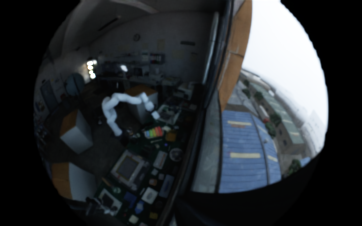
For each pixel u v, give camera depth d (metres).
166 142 1.106
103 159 1.234
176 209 0.211
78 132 0.973
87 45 2.627
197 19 1.524
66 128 0.727
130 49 2.633
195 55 2.256
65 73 1.829
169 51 2.392
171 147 1.057
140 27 1.982
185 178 0.455
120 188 0.533
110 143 1.582
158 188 0.644
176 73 2.810
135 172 0.679
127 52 2.745
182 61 2.493
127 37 2.301
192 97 2.173
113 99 0.675
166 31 1.976
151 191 0.561
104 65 3.455
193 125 1.321
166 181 0.644
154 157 0.920
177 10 1.428
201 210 0.123
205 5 0.965
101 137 1.621
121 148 1.570
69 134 0.761
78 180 0.372
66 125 0.769
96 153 1.265
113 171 0.610
